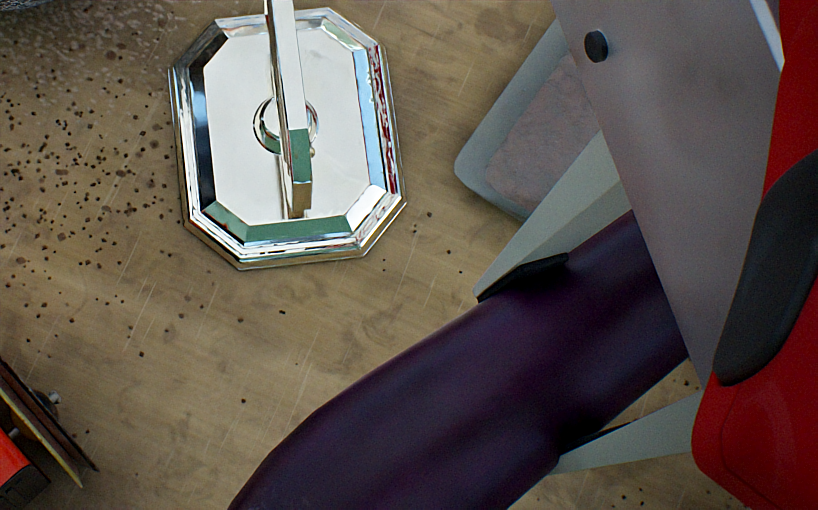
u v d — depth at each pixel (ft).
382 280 2.368
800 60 0.759
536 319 1.387
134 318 2.354
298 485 1.338
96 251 2.384
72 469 2.144
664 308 1.388
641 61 1.032
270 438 2.299
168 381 2.325
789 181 0.728
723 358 0.713
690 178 1.010
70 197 2.410
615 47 1.057
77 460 2.160
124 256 2.382
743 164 0.955
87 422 2.309
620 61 1.055
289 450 1.369
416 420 1.359
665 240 1.052
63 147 2.434
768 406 0.659
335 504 1.329
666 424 1.202
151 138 2.437
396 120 2.443
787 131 0.758
